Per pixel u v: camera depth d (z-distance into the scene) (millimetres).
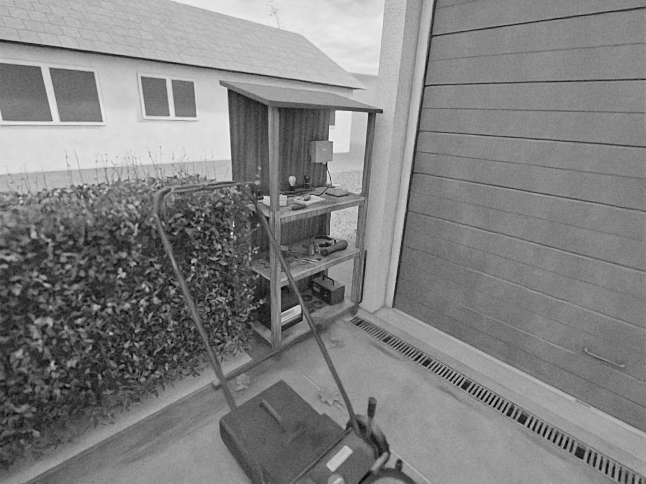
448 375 1788
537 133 1466
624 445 1369
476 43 1561
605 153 1312
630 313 1366
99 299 1184
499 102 1548
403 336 2022
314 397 1552
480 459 1292
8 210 1083
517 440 1377
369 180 1898
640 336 1358
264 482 935
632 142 1246
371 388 1619
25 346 1063
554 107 1399
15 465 1187
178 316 1445
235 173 1669
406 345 1954
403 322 2164
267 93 1414
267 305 1813
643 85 1190
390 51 1713
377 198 1992
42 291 1063
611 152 1298
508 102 1521
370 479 925
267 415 1266
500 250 1698
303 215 1604
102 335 1192
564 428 1440
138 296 1293
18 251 947
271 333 1741
